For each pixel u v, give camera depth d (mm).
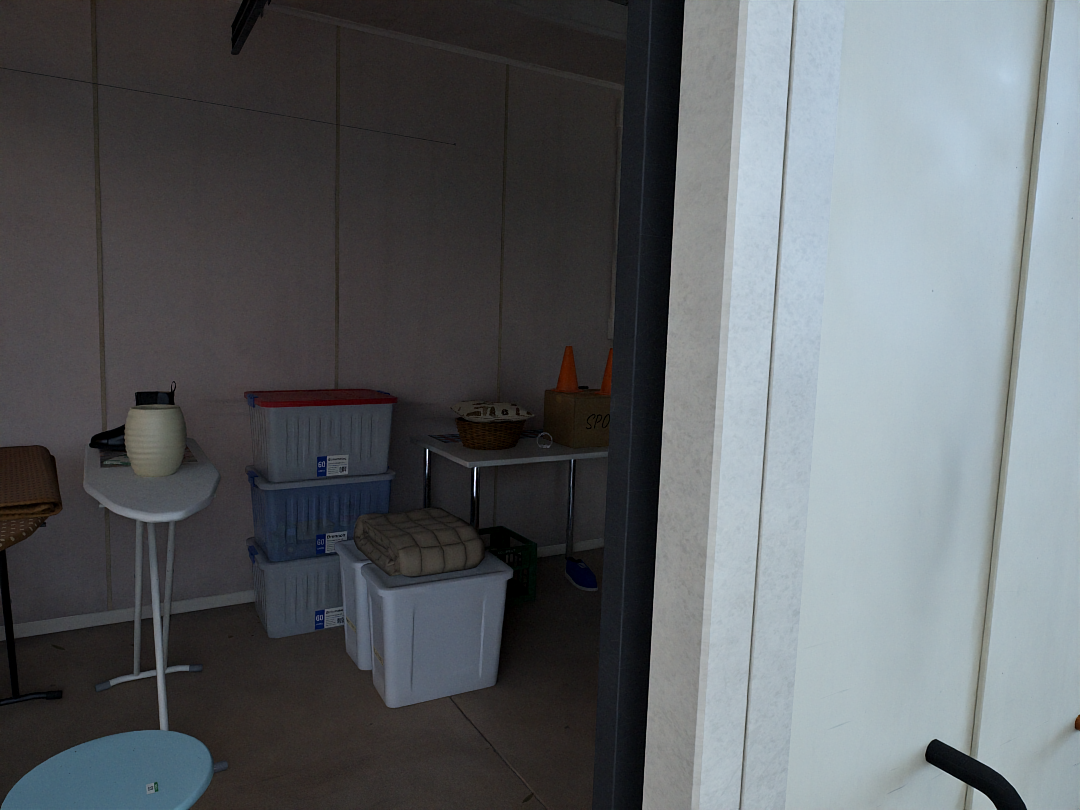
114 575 3103
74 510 3004
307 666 2807
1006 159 664
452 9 3156
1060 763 855
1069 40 683
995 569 721
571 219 4045
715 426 517
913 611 667
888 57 568
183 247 3100
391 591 2432
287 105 3246
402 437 3687
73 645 2906
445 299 3723
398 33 3435
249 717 2442
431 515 2869
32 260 2841
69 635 2992
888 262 595
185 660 2818
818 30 521
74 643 2923
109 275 2976
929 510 662
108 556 3079
